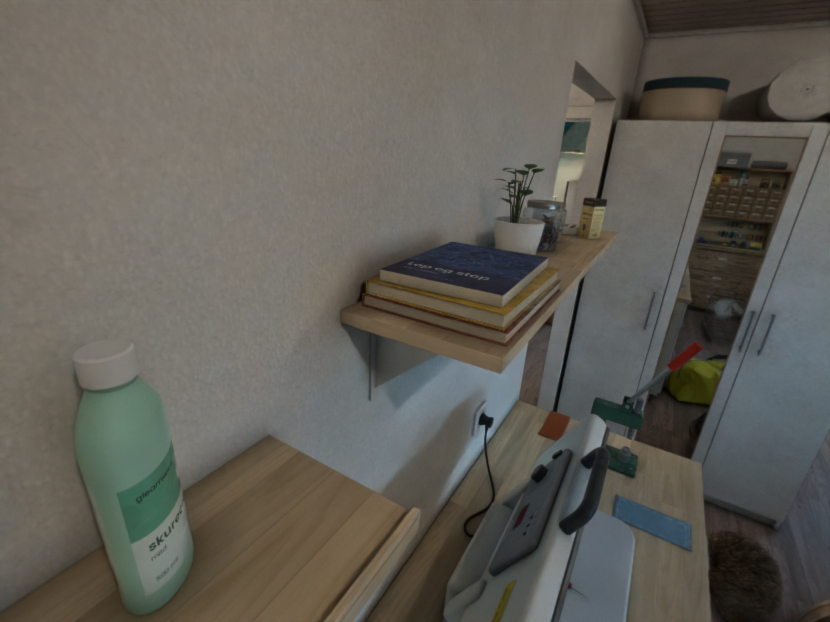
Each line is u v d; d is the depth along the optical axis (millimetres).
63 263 287
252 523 382
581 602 856
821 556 2113
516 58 876
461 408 1098
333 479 436
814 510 2396
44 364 291
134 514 274
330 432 608
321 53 435
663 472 1333
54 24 255
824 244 1819
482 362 467
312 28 418
